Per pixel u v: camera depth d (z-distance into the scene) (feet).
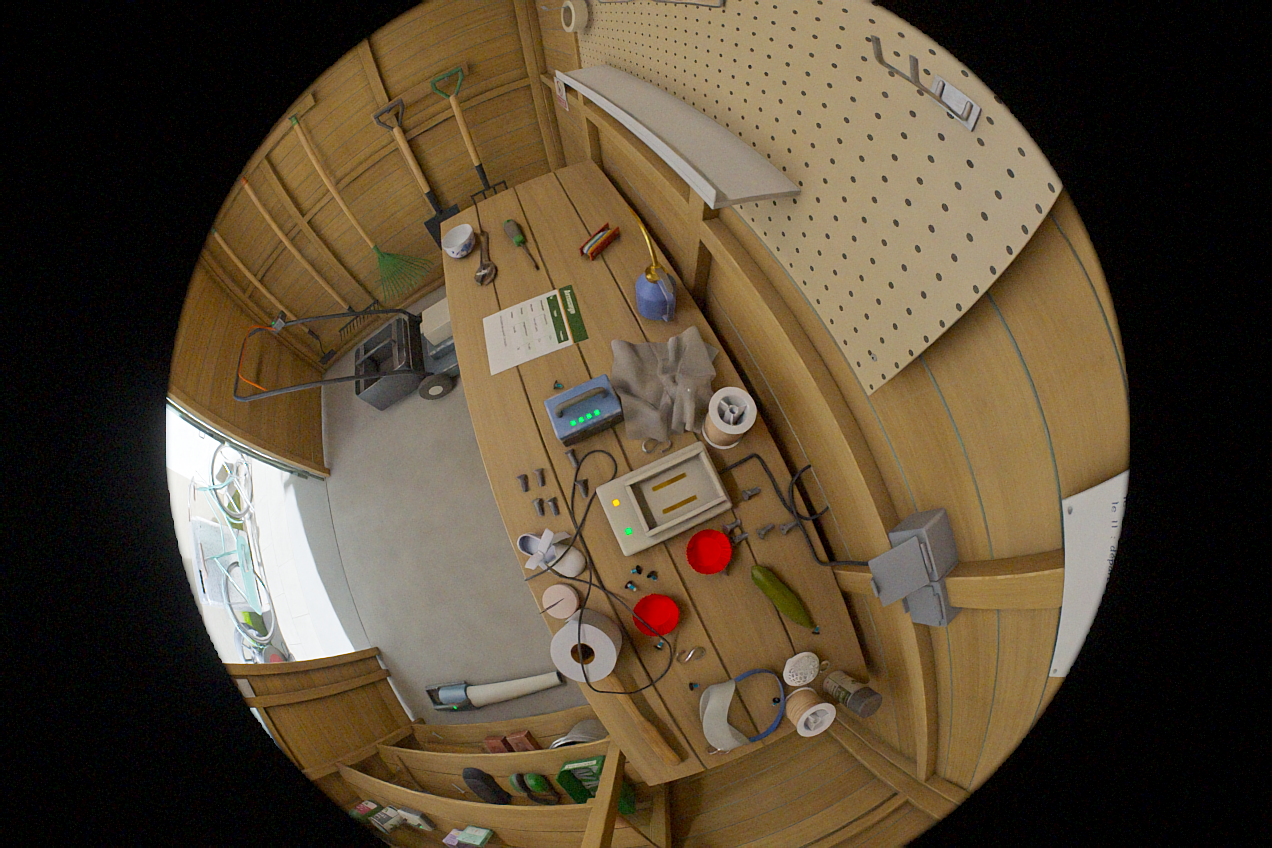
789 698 1.723
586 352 2.363
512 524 2.083
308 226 2.739
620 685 1.707
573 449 2.198
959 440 0.876
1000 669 0.564
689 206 1.816
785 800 1.707
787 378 1.964
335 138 1.779
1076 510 0.269
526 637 4.461
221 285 1.477
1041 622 0.386
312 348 5.028
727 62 0.684
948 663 0.996
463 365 2.370
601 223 2.687
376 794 1.045
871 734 1.958
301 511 4.884
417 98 2.175
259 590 4.172
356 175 2.727
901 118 0.364
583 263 2.569
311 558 4.622
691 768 1.609
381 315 5.696
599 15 0.868
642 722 1.639
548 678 4.092
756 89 0.703
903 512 1.311
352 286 4.579
